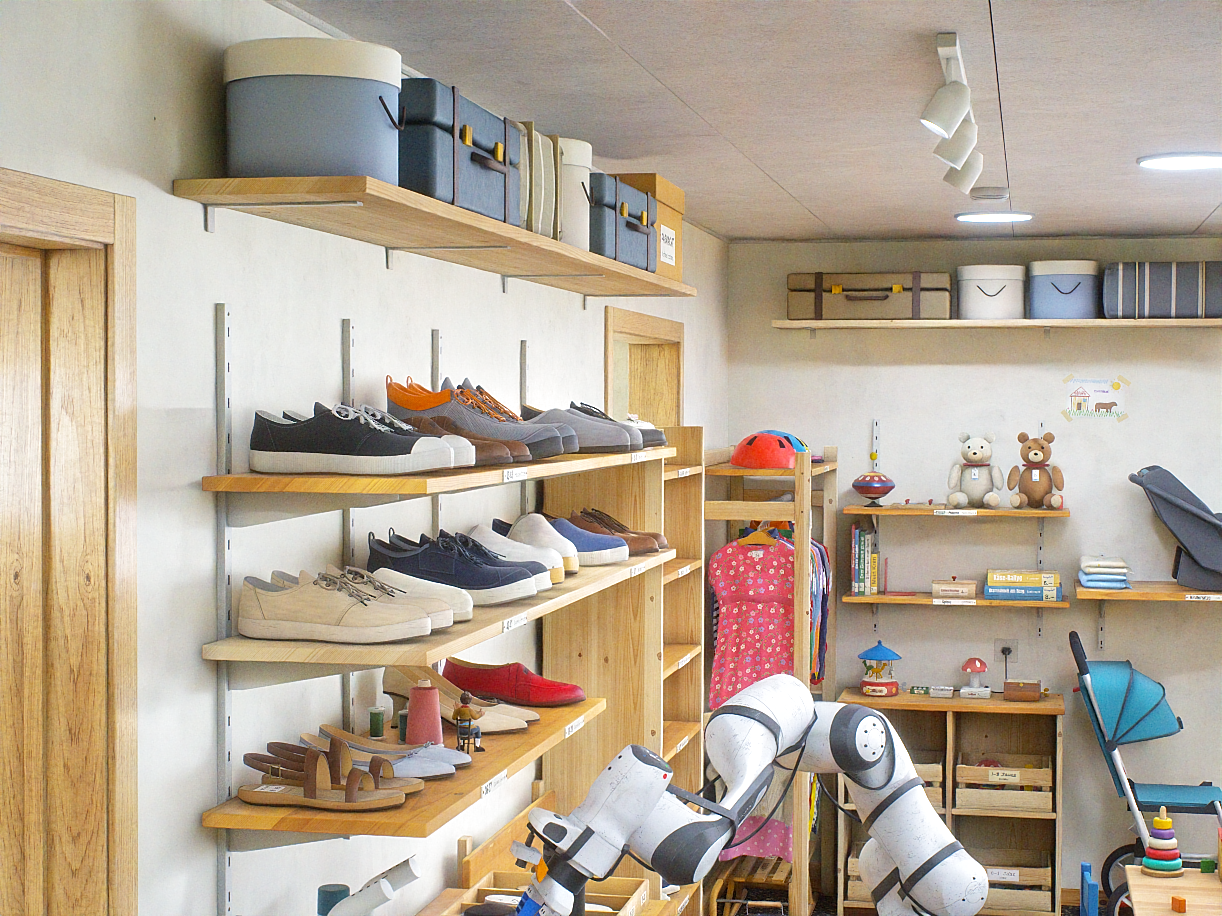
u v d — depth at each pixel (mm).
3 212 2207
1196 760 7263
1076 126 4396
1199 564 6829
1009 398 7368
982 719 7391
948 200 6027
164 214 2645
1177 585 7083
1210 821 7258
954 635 7430
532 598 3395
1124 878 7325
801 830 6559
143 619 2594
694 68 3649
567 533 4070
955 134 3818
